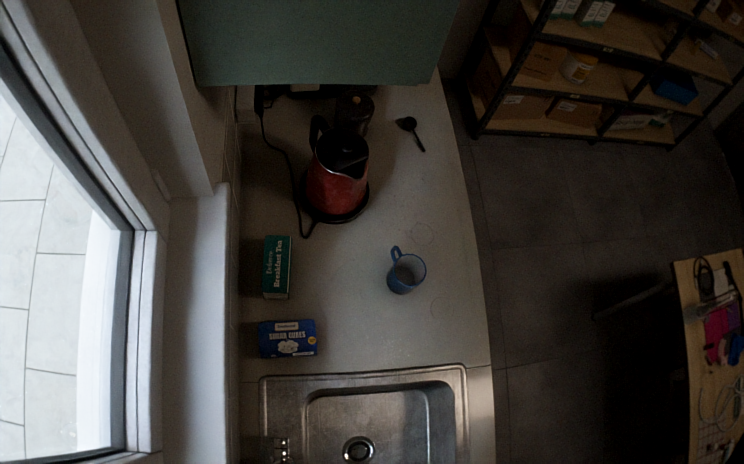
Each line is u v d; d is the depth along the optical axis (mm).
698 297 1230
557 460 1625
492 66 2150
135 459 444
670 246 2111
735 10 1203
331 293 1078
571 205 2214
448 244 1137
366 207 1176
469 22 2128
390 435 1079
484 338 1030
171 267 714
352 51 543
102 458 410
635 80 2022
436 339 1031
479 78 2318
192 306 688
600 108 2129
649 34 1678
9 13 253
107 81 482
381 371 995
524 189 2247
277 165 1222
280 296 1027
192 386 634
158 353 595
